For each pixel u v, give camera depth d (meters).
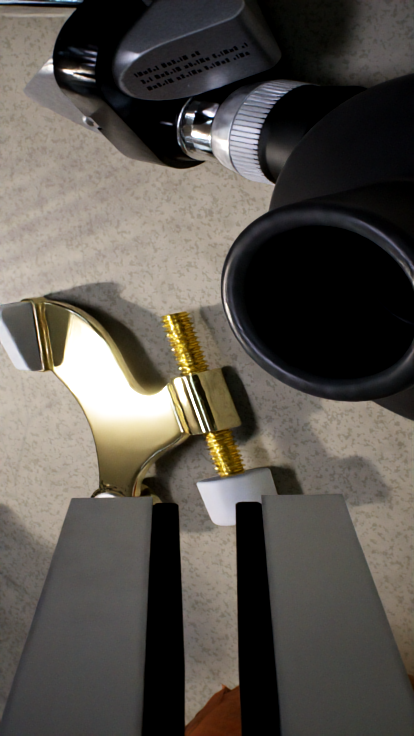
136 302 0.368
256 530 0.137
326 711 0.111
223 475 0.355
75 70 0.303
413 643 0.354
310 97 0.301
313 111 0.297
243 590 0.128
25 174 0.375
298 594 0.126
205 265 0.353
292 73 0.325
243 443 0.363
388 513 0.346
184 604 0.390
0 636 0.434
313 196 0.263
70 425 0.393
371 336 0.259
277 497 0.141
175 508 0.141
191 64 0.303
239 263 0.243
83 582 0.128
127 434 0.370
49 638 0.120
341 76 0.319
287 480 0.360
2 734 0.109
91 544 0.134
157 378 0.372
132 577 0.128
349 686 0.114
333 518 0.137
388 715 0.111
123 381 0.366
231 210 0.345
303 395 0.349
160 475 0.381
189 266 0.356
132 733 0.109
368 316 0.263
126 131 0.316
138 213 0.360
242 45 0.301
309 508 0.139
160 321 0.366
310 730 0.109
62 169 0.368
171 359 0.368
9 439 0.407
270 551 0.132
